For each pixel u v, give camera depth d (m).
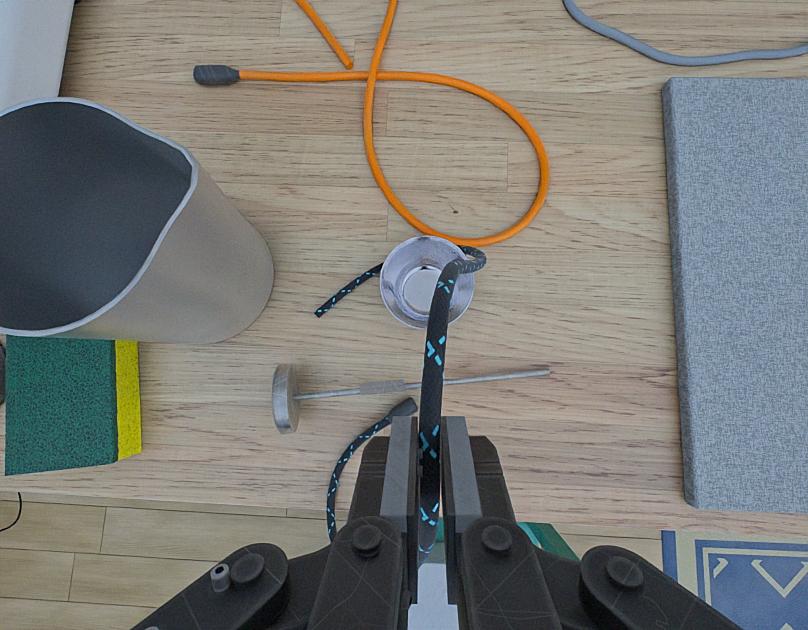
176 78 0.334
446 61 0.330
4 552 1.147
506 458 0.289
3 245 0.204
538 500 0.285
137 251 0.297
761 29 0.328
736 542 1.102
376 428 0.286
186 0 0.343
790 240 0.292
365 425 0.294
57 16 0.312
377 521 0.074
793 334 0.283
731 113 0.305
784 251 0.291
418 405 0.295
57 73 0.314
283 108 0.328
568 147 0.318
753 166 0.300
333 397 0.297
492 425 0.292
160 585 1.126
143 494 0.291
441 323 0.111
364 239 0.312
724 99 0.307
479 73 0.328
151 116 0.330
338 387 0.298
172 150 0.183
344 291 0.301
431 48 0.332
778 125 0.303
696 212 0.296
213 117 0.328
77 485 0.293
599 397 0.293
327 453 0.292
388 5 0.332
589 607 0.061
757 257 0.291
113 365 0.276
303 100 0.329
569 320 0.301
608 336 0.299
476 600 0.060
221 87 0.332
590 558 0.066
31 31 0.292
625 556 0.066
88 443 0.267
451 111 0.324
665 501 0.283
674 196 0.302
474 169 0.318
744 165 0.300
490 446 0.102
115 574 1.132
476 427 0.292
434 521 0.112
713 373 0.281
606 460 0.287
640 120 0.320
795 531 0.279
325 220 0.315
